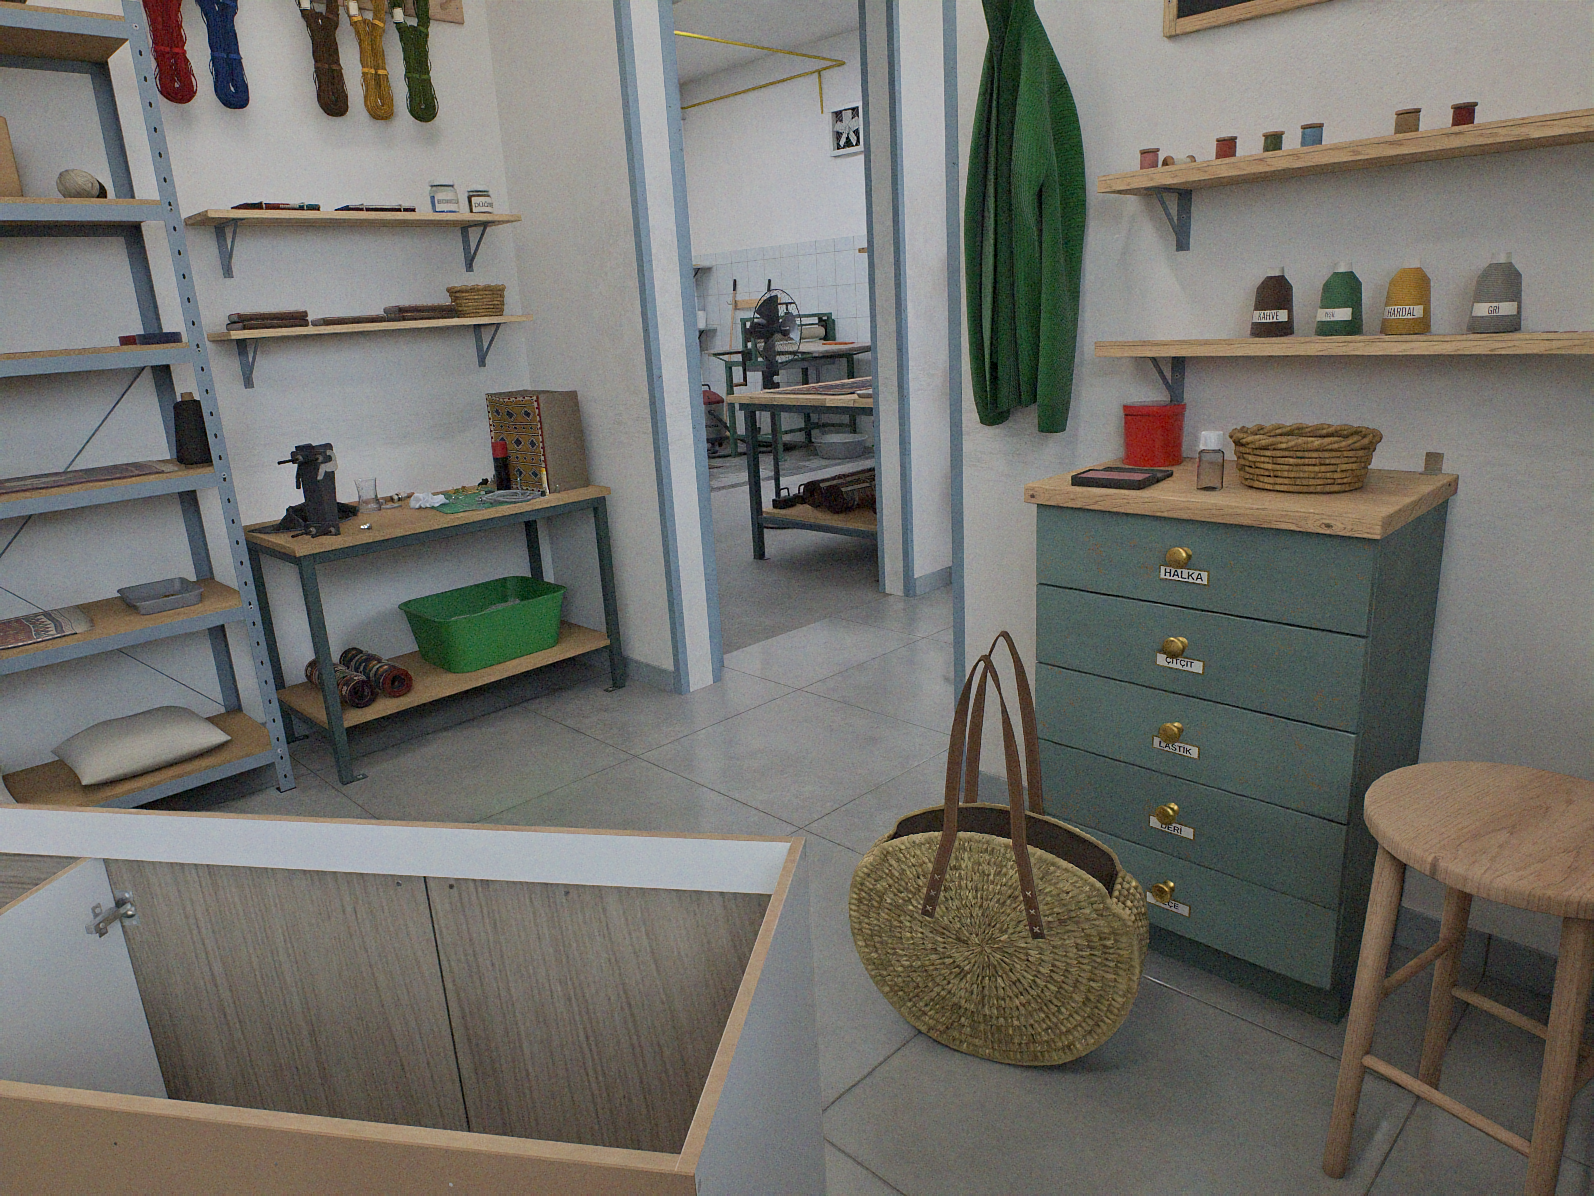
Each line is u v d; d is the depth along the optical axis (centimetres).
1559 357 139.2
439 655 289.6
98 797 228.4
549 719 293.7
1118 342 168.6
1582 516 141.4
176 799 255.7
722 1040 65.4
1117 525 155.0
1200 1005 160.6
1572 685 146.7
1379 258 151.9
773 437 534.1
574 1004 100.1
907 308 367.1
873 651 334.8
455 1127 107.4
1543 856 105.3
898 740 265.5
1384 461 157.7
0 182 203.4
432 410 306.1
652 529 298.3
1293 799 145.1
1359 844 146.1
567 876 94.5
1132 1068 148.4
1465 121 133.8
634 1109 102.3
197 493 264.9
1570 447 140.6
